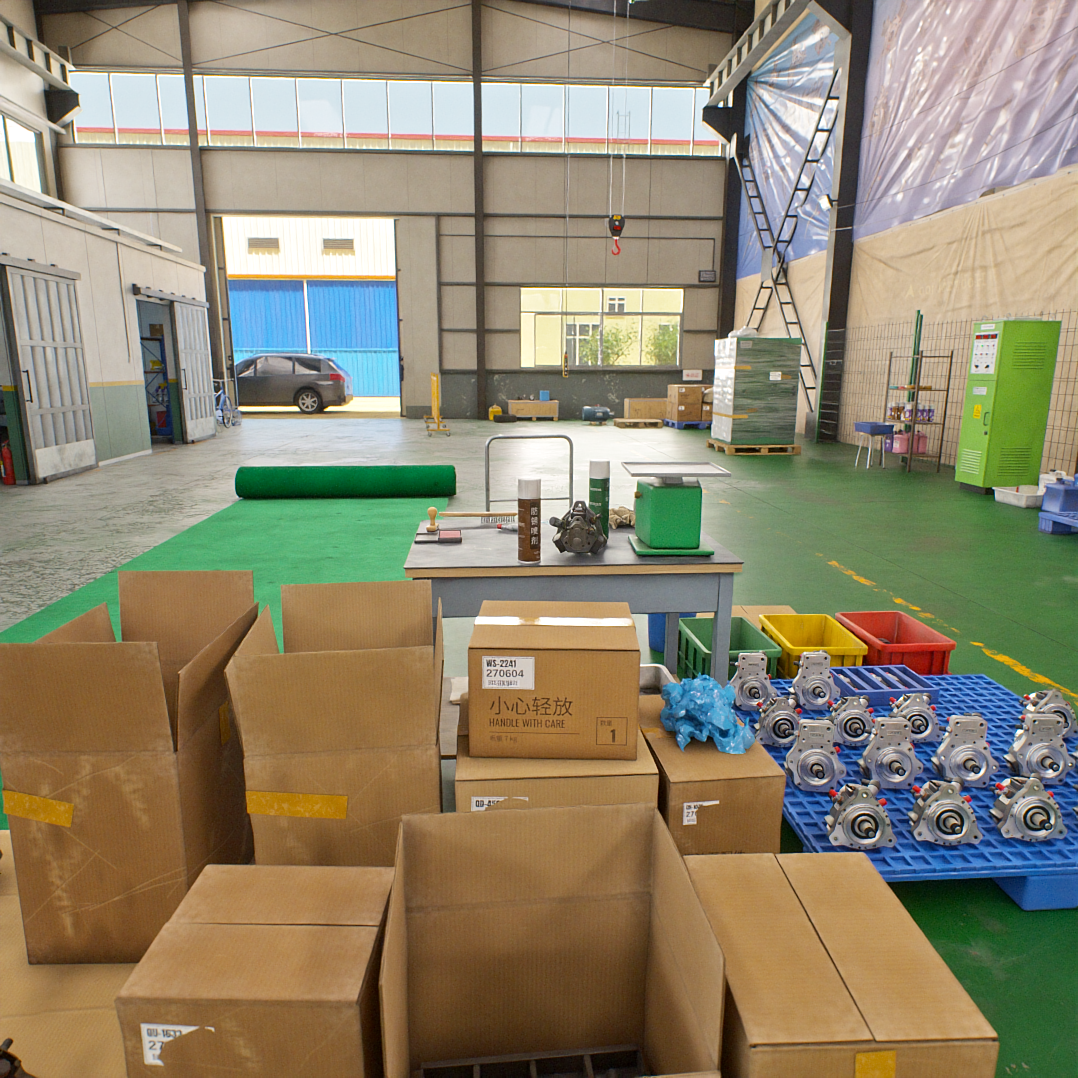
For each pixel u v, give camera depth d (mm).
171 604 1792
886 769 2089
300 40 16674
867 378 12084
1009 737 2418
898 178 11001
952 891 1884
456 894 1196
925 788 1917
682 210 17972
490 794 1480
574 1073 1221
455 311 18126
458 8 16743
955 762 2101
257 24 16552
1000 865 1779
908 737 2081
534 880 1204
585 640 1526
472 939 1218
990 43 8891
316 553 5236
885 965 1013
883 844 1826
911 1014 936
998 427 7549
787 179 14895
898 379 11179
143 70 16598
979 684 2814
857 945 1047
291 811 1448
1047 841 1882
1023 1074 1397
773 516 6589
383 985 854
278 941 1079
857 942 1052
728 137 17493
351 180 17353
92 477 8825
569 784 1487
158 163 17014
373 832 1482
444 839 1174
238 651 1484
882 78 11393
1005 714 2578
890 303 11361
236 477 7233
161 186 17119
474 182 17304
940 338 10139
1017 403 7509
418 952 1209
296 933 1094
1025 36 8343
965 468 7930
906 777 2087
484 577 2083
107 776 1389
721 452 11482
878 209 11603
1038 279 8345
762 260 15544
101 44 16438
